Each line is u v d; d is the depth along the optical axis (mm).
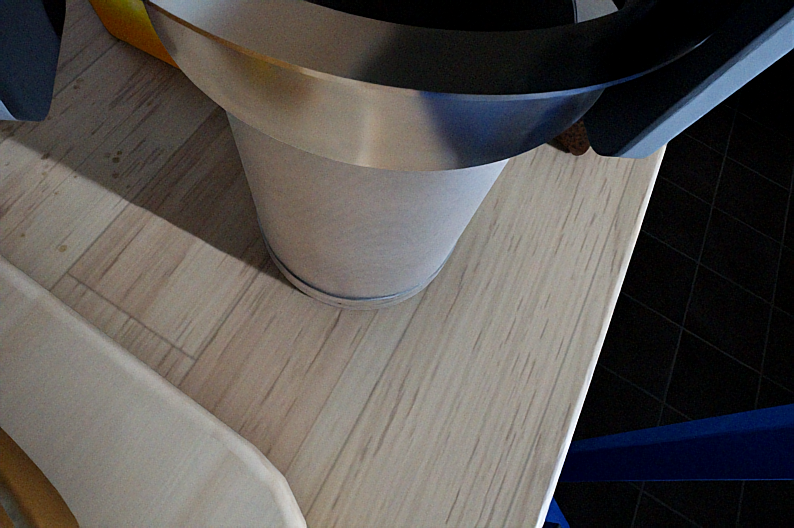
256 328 118
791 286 1218
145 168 131
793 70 1561
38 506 77
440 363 120
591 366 126
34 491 79
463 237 136
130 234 123
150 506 88
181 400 97
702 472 390
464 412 116
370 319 123
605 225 144
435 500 108
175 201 128
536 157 150
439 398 117
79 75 140
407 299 126
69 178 127
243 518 89
